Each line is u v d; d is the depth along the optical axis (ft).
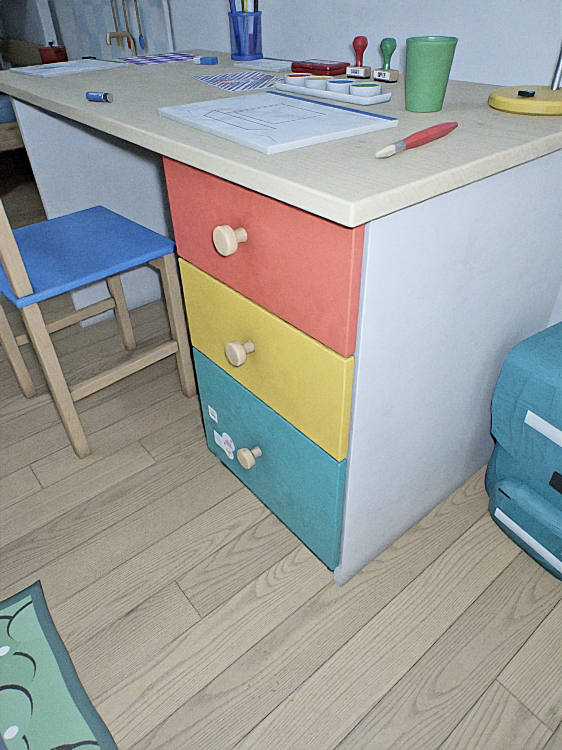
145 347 5.155
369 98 2.602
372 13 3.978
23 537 3.419
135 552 3.305
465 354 2.668
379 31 3.994
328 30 4.357
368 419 2.321
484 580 3.087
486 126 2.210
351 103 2.686
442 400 2.753
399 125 2.269
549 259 2.795
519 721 2.504
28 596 3.062
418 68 2.347
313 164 1.836
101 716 2.571
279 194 1.754
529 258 2.625
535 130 2.133
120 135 2.520
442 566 3.168
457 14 3.494
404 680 2.663
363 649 2.791
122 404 4.468
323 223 1.787
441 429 2.934
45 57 7.214
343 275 1.816
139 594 3.078
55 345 5.229
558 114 2.316
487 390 3.116
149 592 3.086
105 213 4.195
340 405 2.163
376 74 3.191
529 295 2.849
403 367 2.305
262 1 4.795
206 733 2.501
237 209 2.166
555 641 2.797
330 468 2.446
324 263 1.870
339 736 2.475
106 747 2.444
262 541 3.344
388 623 2.899
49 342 3.355
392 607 2.972
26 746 2.466
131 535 3.408
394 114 2.448
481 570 3.139
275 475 2.976
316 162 1.854
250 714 2.560
